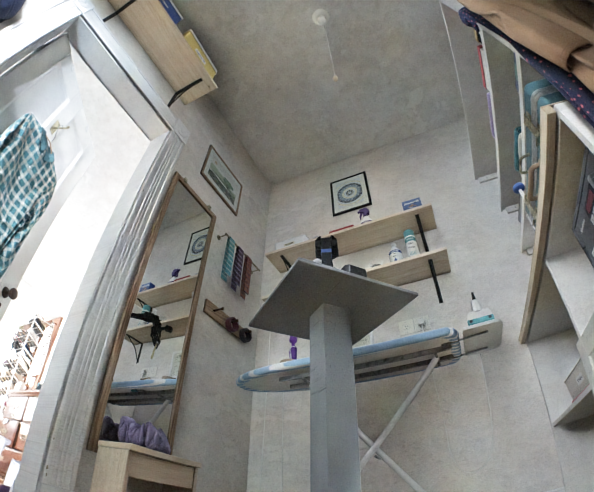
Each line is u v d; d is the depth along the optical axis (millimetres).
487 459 1244
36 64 1252
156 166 1714
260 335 2222
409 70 2341
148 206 1590
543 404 1263
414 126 2701
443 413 1461
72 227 3634
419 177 2449
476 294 1741
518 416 1289
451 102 2513
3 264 1179
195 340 1666
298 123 2718
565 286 878
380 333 1868
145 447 1015
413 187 2416
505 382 1408
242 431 1765
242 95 2530
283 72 2391
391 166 2652
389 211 2381
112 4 1615
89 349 1084
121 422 1040
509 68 1308
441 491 1247
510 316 1581
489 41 1229
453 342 1326
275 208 2969
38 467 775
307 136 2809
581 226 708
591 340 669
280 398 1884
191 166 2065
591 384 689
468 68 1624
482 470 1225
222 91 2501
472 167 2278
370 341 1853
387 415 1576
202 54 2019
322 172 2991
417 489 1119
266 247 2716
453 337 1295
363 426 1592
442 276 1902
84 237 3764
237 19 2087
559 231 867
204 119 2367
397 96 2508
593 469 960
